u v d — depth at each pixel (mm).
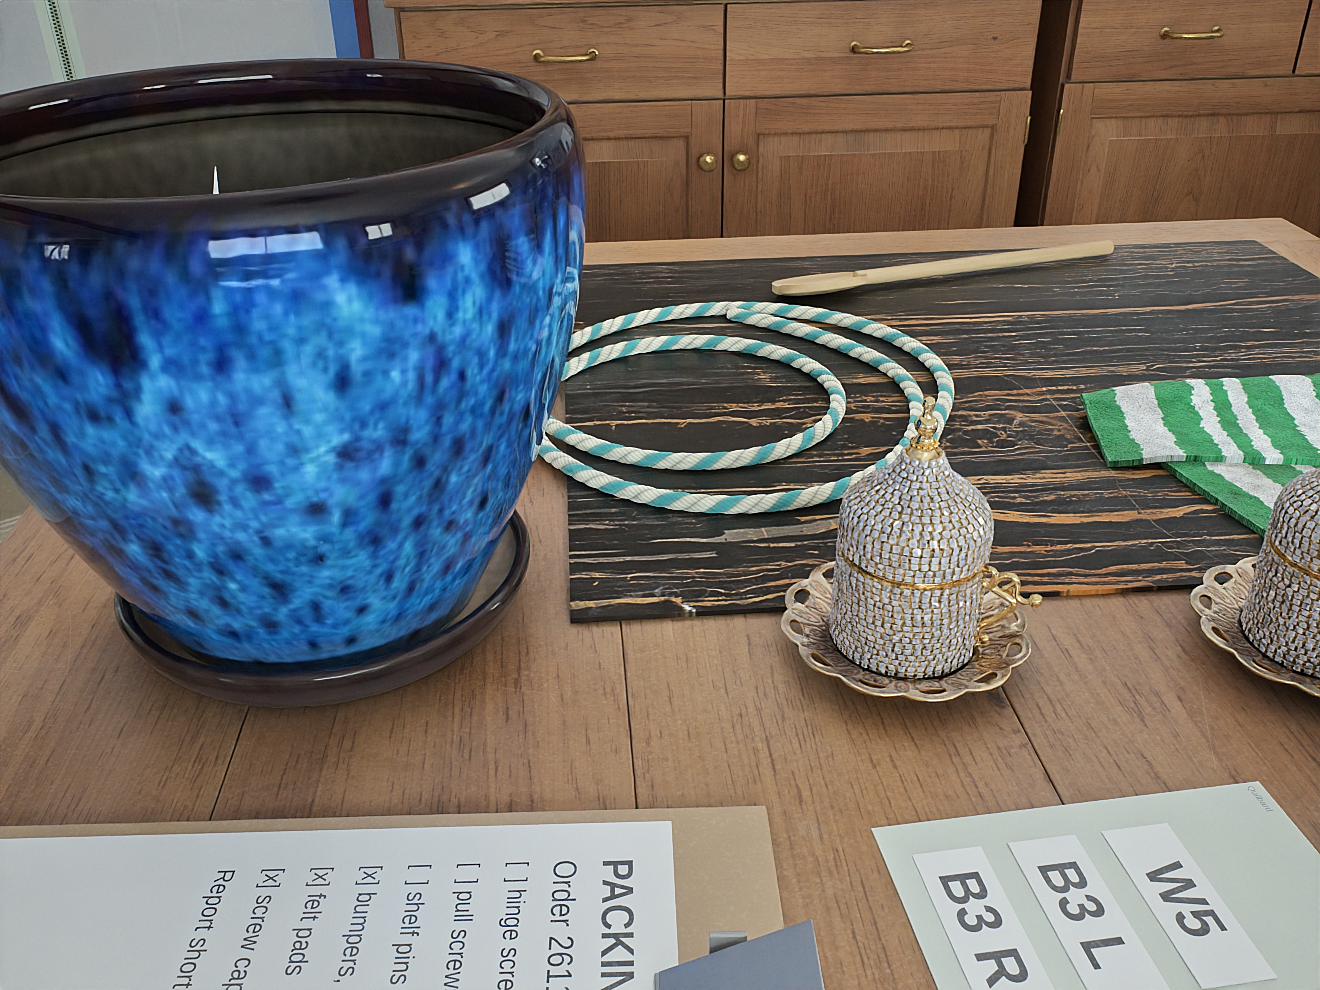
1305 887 401
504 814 433
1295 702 486
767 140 2174
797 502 616
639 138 2154
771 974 350
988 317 858
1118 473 651
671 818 430
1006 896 399
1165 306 872
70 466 392
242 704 486
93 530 419
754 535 600
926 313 866
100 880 407
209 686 473
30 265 346
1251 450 655
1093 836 423
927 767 455
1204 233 1033
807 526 607
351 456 397
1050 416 715
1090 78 2156
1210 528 600
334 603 450
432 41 2039
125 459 383
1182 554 579
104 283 346
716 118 2141
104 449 382
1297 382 710
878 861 415
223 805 443
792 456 674
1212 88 2183
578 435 680
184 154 555
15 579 579
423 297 379
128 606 512
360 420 390
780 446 665
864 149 2192
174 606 449
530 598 559
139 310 350
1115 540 591
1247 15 2122
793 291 877
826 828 429
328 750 468
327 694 474
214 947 382
